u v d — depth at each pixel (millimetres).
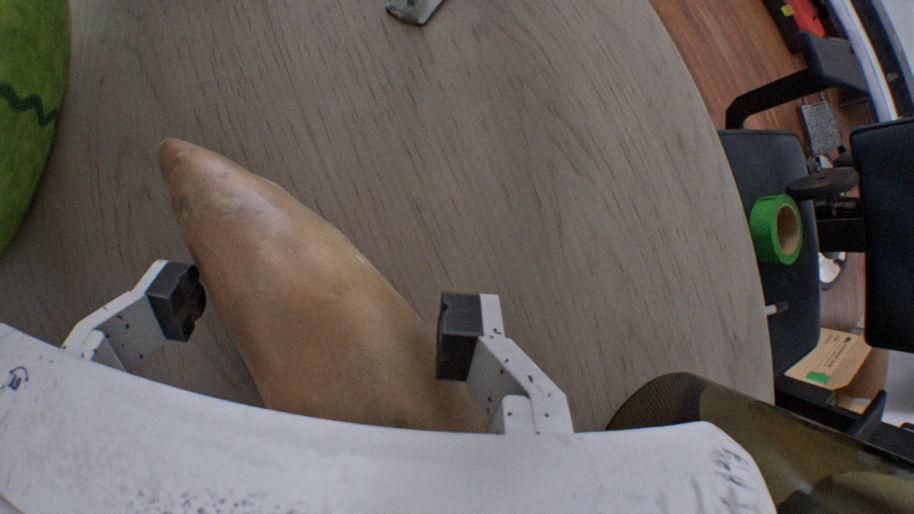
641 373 158
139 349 82
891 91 781
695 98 157
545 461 56
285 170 131
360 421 87
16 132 63
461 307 96
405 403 91
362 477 50
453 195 141
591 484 53
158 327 87
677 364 161
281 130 130
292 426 55
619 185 151
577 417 154
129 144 118
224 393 131
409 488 50
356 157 135
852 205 912
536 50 143
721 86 998
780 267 522
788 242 474
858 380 852
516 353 86
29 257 108
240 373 132
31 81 61
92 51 108
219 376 131
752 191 483
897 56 652
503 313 146
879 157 344
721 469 54
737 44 1012
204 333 129
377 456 53
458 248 143
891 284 360
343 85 133
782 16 989
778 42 1060
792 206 450
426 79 137
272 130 129
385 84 135
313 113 132
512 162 144
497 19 140
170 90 120
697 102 157
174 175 93
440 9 136
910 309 317
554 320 150
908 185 292
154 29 115
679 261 158
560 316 150
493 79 141
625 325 155
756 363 172
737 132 495
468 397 146
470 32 139
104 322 69
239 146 128
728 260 164
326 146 133
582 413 154
